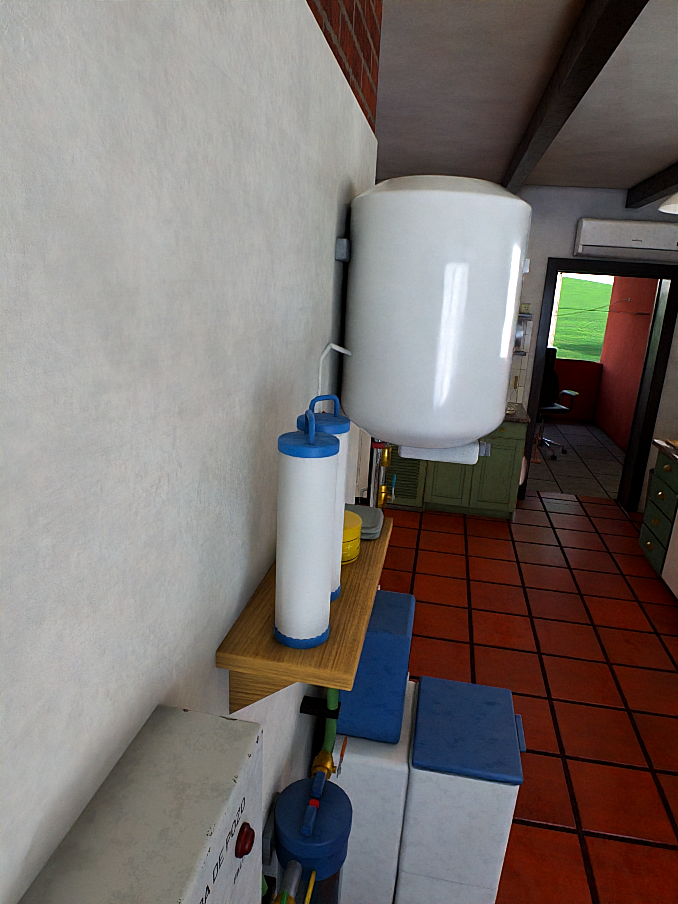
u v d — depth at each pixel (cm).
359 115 117.6
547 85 230.3
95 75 33.5
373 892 138.7
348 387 116.3
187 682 57.7
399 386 106.8
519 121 286.5
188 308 49.5
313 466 60.6
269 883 69.7
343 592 79.4
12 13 26.7
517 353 476.5
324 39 84.0
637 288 718.0
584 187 448.0
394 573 377.6
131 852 37.5
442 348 103.3
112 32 34.5
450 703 144.0
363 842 134.8
